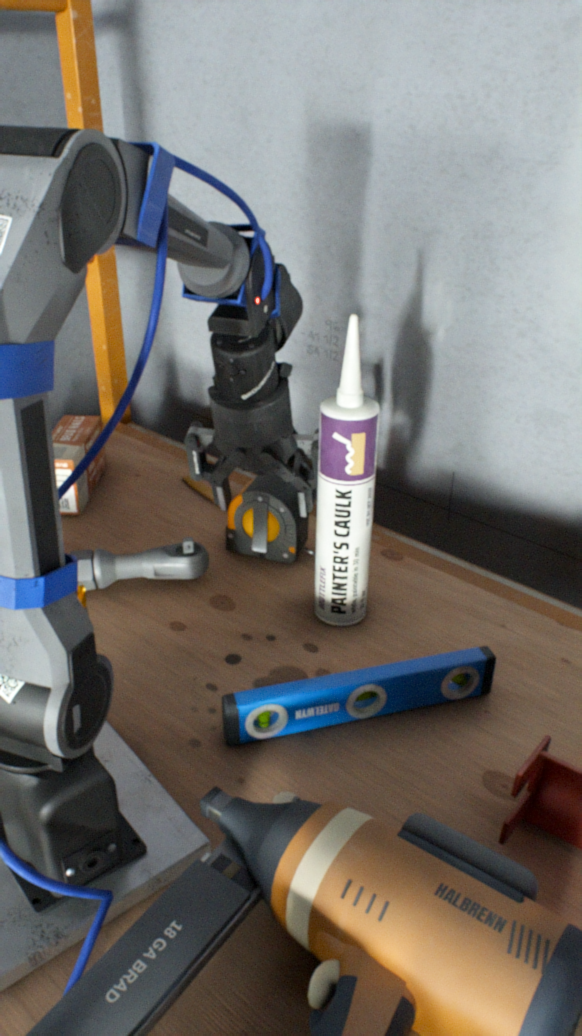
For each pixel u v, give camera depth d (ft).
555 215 2.677
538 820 1.893
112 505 3.227
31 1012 1.538
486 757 2.095
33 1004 1.551
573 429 2.916
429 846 1.568
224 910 1.559
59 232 1.255
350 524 2.376
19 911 1.659
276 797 1.796
